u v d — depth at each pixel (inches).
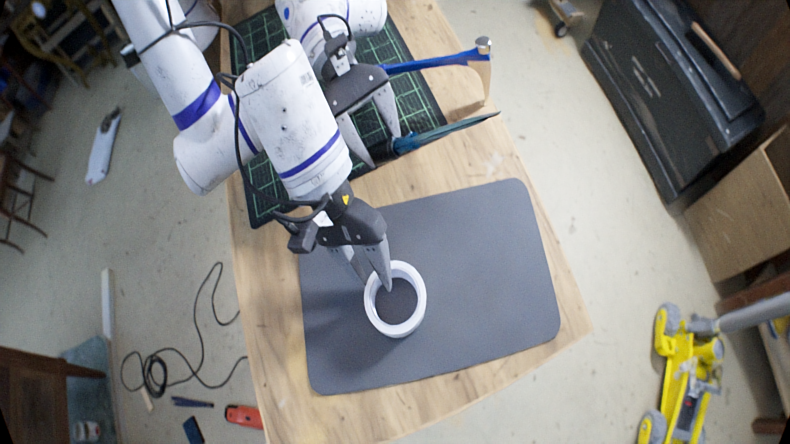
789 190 32.94
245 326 22.55
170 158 63.18
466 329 21.42
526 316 21.33
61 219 61.33
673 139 45.31
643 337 43.95
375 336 21.72
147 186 61.33
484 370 20.52
